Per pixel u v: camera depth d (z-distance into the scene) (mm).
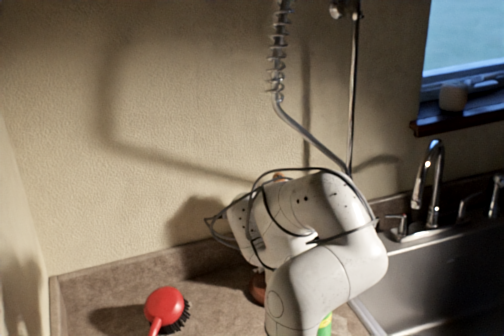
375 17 1330
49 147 1184
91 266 1350
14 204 1033
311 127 1403
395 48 1389
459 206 1607
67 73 1130
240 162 1372
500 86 1707
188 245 1408
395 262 1534
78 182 1242
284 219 754
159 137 1264
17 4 1045
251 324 1294
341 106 1408
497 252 1671
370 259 685
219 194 1392
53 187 1226
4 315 756
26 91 1117
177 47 1187
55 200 1241
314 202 690
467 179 1668
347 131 1344
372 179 1556
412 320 1660
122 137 1232
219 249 1442
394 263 1534
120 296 1394
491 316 1718
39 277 1171
